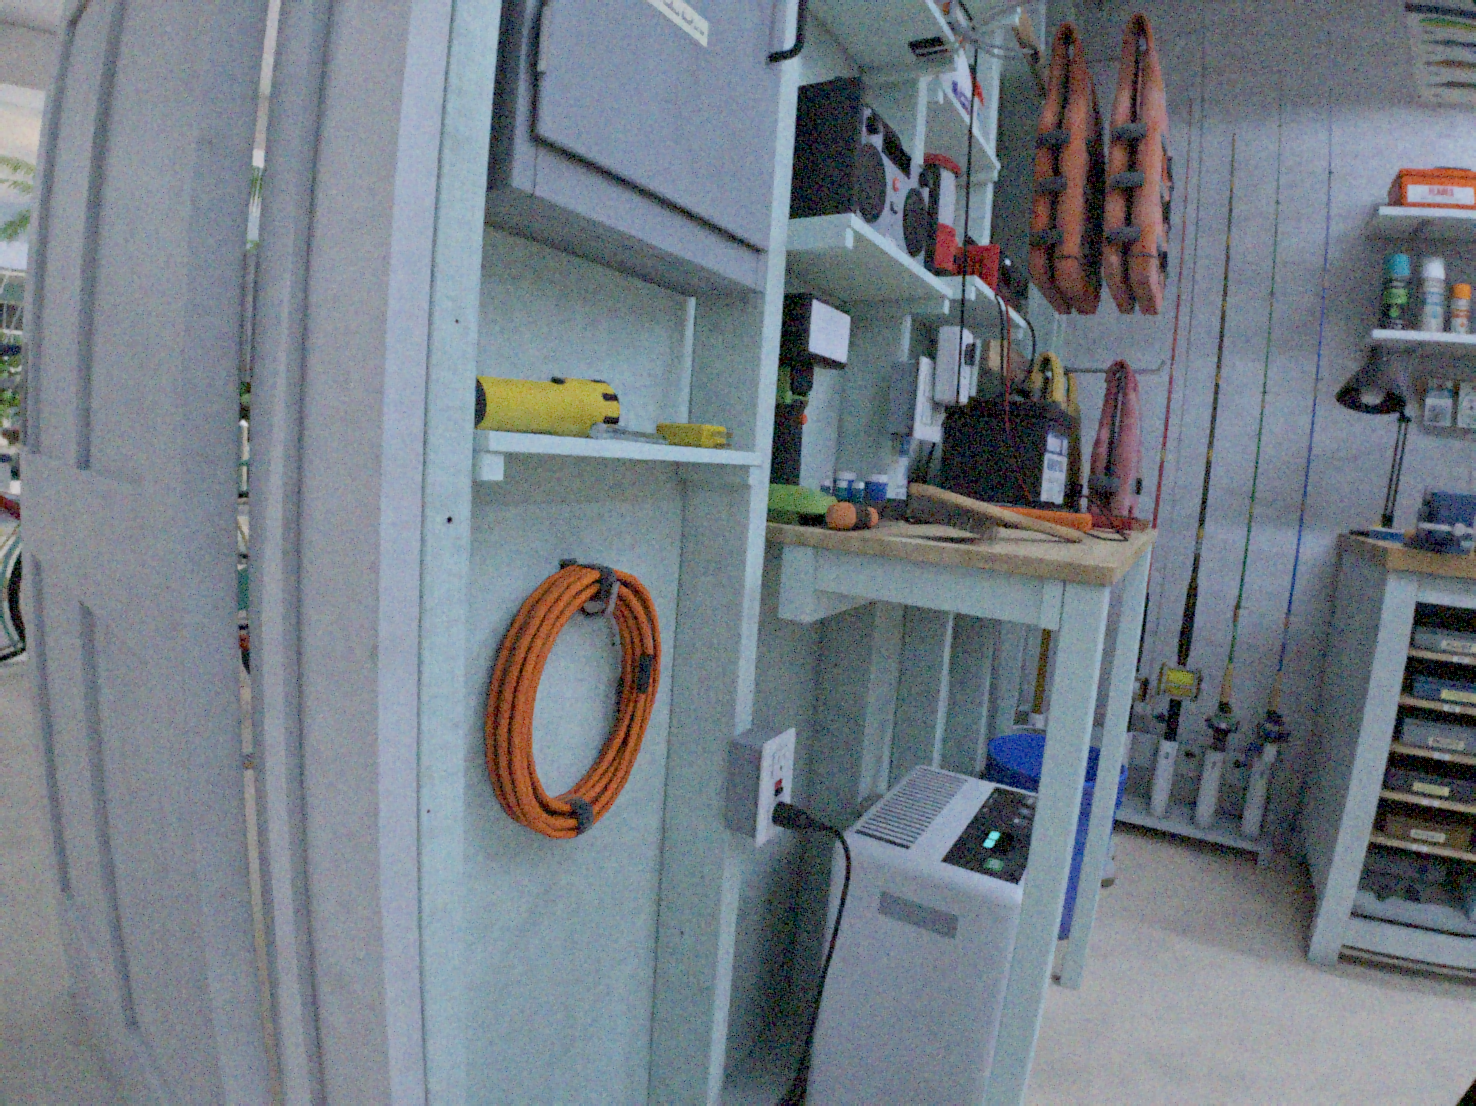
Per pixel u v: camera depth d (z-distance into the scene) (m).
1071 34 1.552
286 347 0.484
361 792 0.486
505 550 0.661
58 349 0.900
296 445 0.498
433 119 0.451
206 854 0.545
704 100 0.650
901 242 0.985
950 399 1.123
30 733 2.173
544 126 0.506
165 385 0.527
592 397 0.646
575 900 0.794
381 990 0.493
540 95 0.502
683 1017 0.918
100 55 0.729
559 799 0.739
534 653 0.641
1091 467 1.568
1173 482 2.175
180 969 0.603
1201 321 2.108
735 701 0.853
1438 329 1.689
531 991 0.749
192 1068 0.623
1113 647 2.284
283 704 0.510
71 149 0.879
